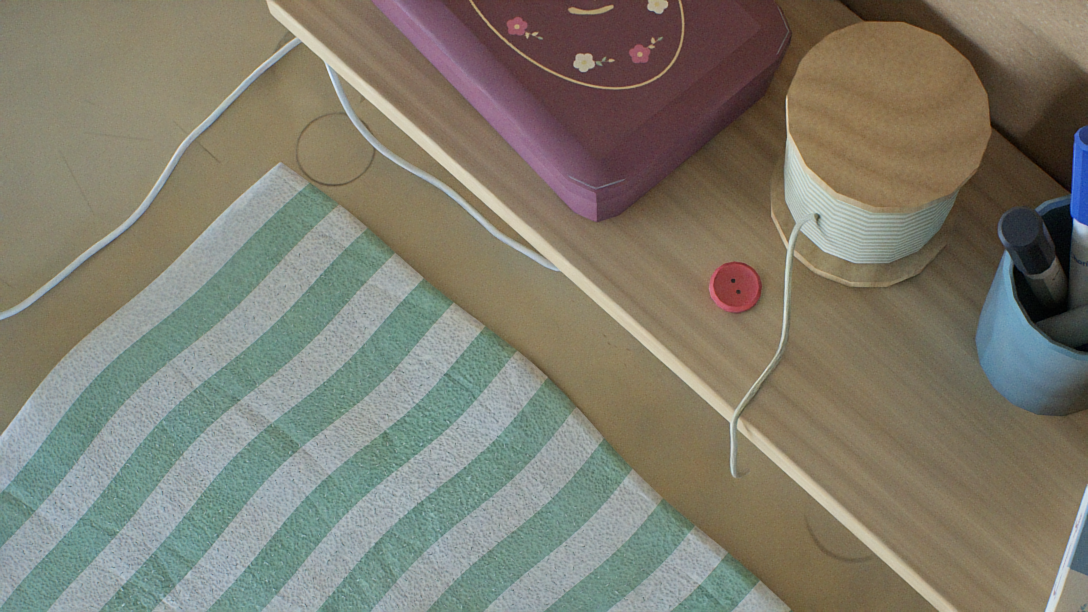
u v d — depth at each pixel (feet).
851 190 2.707
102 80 4.447
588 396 4.214
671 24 2.930
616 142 2.877
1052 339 2.797
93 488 4.149
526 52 2.921
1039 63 2.835
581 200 2.957
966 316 2.965
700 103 2.894
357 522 4.119
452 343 4.219
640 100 2.895
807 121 2.737
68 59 4.465
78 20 4.493
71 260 4.325
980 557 2.861
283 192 4.322
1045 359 2.696
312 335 4.235
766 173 3.035
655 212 3.021
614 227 3.015
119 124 4.415
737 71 2.907
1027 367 2.762
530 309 4.271
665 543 4.088
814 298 2.977
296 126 4.403
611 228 3.015
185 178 4.374
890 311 2.969
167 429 4.182
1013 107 2.989
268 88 4.431
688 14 2.934
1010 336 2.737
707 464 4.167
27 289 4.308
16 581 4.091
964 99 2.742
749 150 3.047
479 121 3.069
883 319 2.966
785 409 2.929
